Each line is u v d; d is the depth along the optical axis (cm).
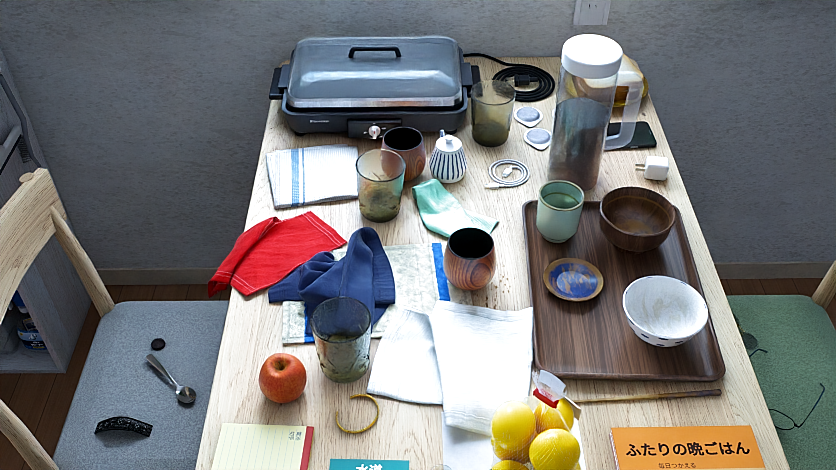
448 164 138.0
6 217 125.7
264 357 114.0
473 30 167.4
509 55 171.6
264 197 138.6
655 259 126.6
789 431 133.8
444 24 166.4
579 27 167.0
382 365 112.2
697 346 114.2
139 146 187.6
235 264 125.6
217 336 149.4
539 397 90.9
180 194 197.9
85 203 199.7
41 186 133.5
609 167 143.8
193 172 193.2
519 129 152.0
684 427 103.4
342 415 107.0
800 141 187.7
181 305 155.4
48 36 167.5
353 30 167.2
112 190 196.9
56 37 167.6
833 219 205.1
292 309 119.9
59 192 197.2
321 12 164.3
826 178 195.6
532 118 153.0
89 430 134.9
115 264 214.8
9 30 166.4
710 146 188.7
